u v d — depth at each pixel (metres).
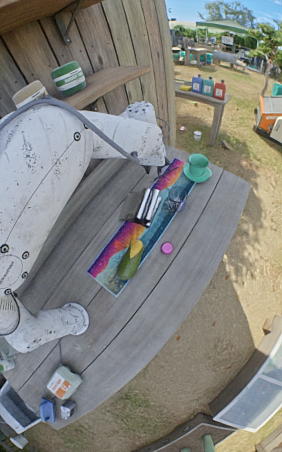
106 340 0.456
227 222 0.541
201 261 0.509
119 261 0.561
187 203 0.602
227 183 0.604
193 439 0.407
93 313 0.502
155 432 0.617
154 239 0.570
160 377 0.961
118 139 0.235
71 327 0.405
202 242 0.533
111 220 0.633
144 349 0.424
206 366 0.926
